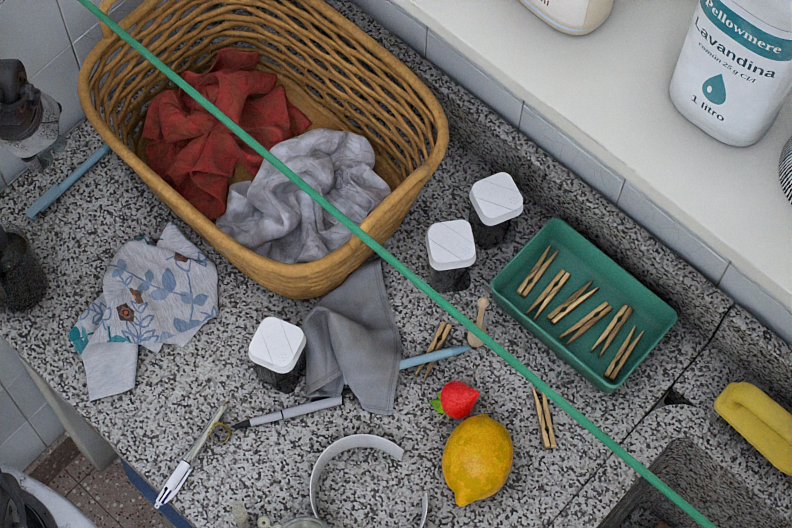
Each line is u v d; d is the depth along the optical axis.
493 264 1.622
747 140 1.080
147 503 2.385
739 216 1.068
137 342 1.559
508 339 1.581
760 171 1.086
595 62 1.128
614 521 1.634
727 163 1.089
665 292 1.573
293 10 1.614
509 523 1.488
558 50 1.133
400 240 1.633
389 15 1.658
